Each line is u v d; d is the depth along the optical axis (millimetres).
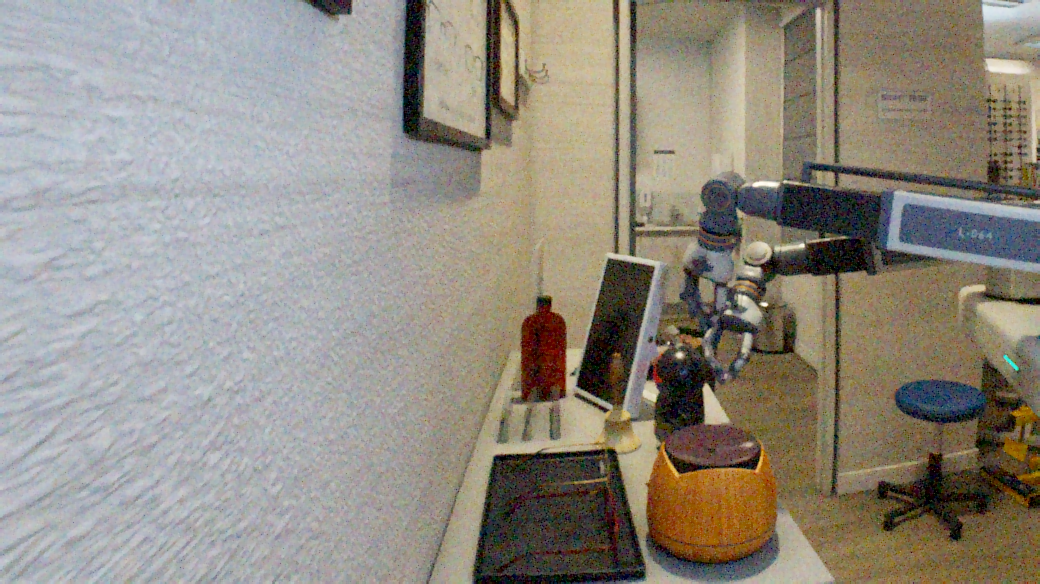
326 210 416
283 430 317
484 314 1137
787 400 3374
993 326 918
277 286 332
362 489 437
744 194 917
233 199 283
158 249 222
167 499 240
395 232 584
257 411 290
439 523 683
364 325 488
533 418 1042
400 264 600
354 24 467
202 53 250
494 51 1206
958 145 2435
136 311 214
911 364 2372
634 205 2322
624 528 733
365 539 429
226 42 272
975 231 774
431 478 675
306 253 379
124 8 209
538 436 1027
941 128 2425
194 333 242
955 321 2410
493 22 1207
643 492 839
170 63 228
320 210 405
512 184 1591
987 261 767
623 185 2207
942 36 2440
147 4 217
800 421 3075
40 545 211
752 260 1152
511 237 1577
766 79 4670
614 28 2327
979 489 2196
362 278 488
